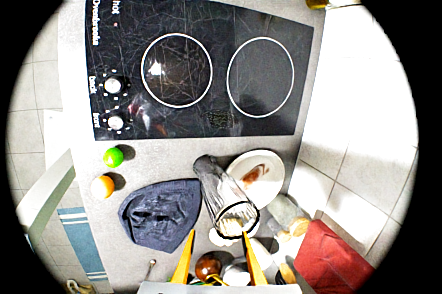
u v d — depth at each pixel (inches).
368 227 13.78
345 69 15.50
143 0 11.66
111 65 12.62
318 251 16.08
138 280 21.73
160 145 16.22
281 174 21.35
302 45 16.58
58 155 44.69
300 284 21.42
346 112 15.83
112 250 18.79
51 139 42.78
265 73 16.51
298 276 21.89
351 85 15.11
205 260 21.48
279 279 23.12
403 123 11.07
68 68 11.93
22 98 37.29
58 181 29.51
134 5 11.62
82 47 11.75
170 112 15.21
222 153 18.51
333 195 17.45
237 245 24.73
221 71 15.25
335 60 16.40
